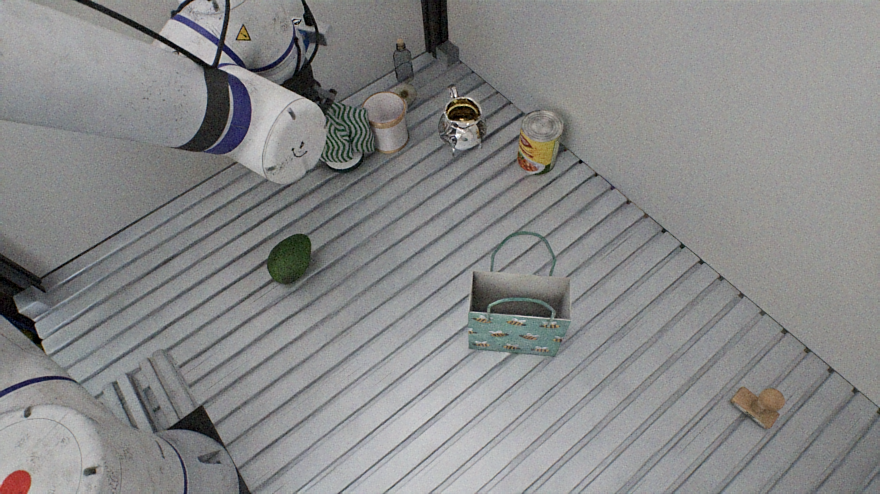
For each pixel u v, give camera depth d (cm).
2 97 33.6
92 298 94.5
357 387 83.9
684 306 87.2
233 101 50.8
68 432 50.0
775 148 67.0
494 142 106.6
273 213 101.7
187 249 99.6
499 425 79.7
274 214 102.1
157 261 97.5
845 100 56.6
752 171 72.0
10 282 90.4
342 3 98.0
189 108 46.1
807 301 77.3
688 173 82.0
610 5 75.3
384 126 99.7
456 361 85.0
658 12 69.5
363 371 85.1
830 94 57.6
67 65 36.0
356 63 110.5
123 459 52.3
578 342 85.3
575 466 76.3
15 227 87.4
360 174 104.6
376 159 106.2
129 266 97.4
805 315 79.2
